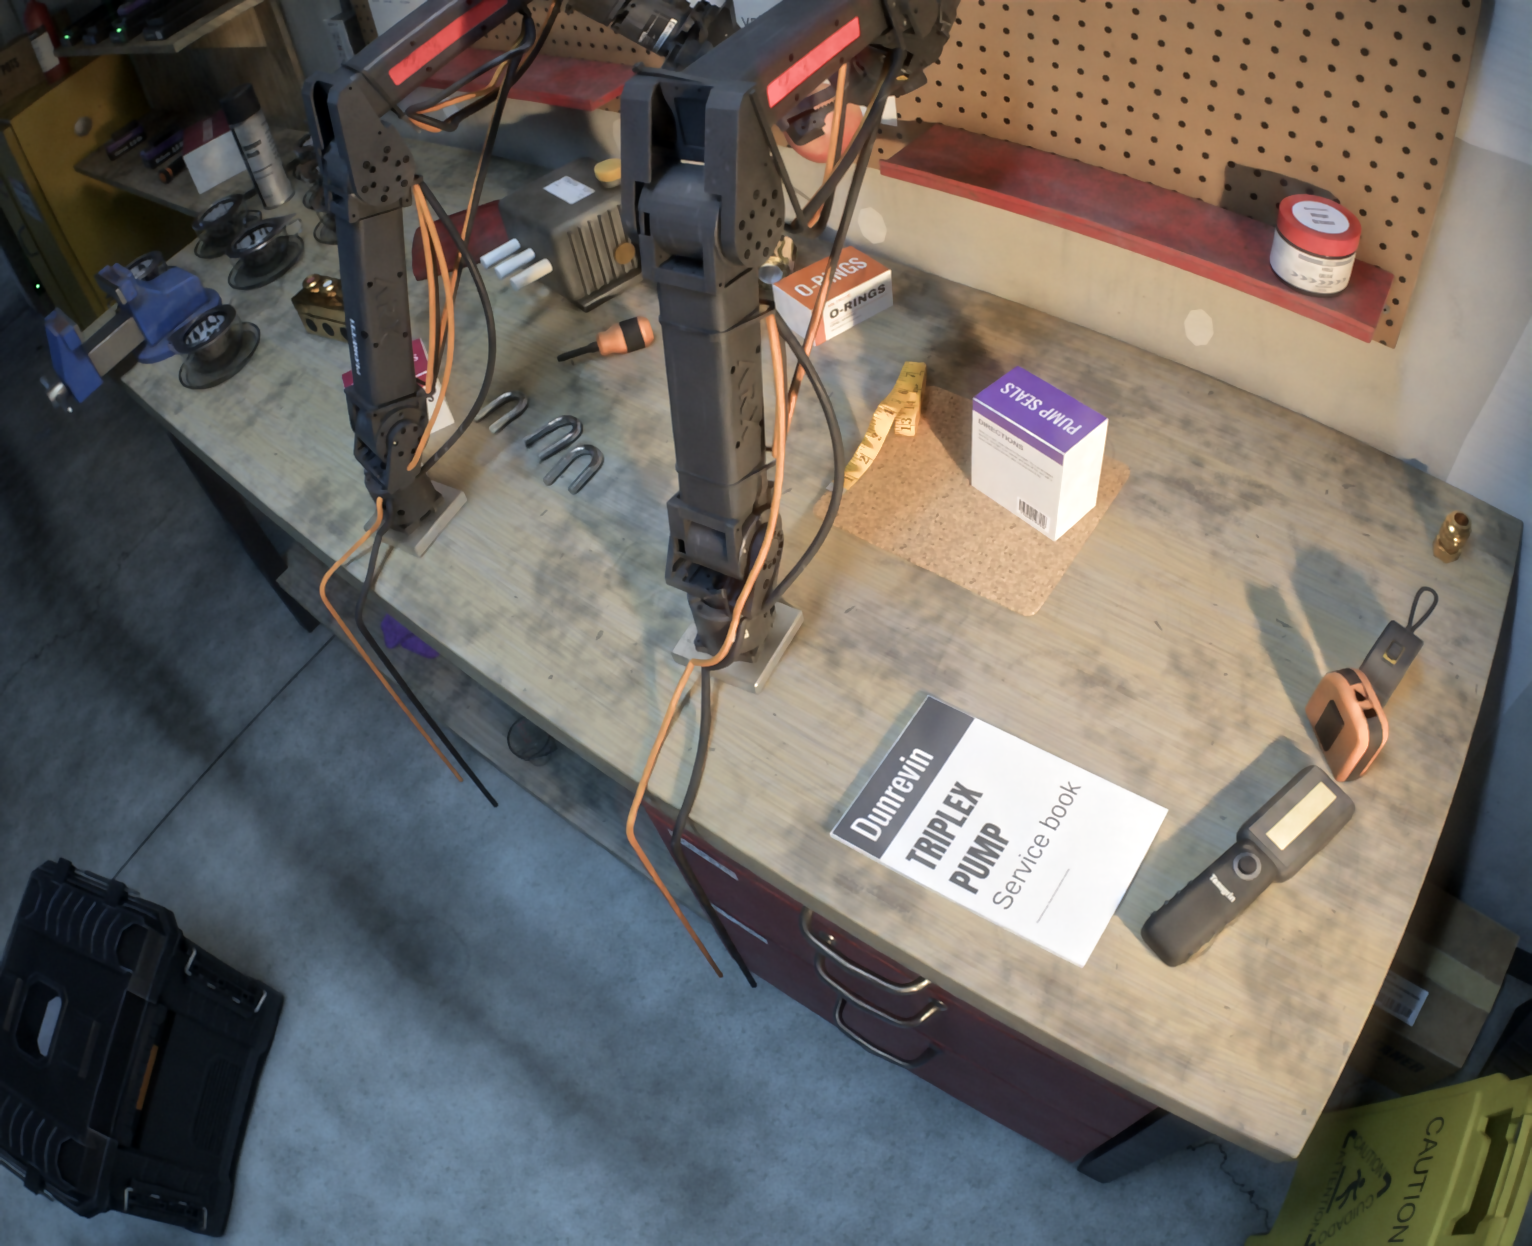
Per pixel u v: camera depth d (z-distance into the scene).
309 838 1.776
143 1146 1.123
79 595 2.260
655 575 0.925
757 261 0.606
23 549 2.416
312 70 1.644
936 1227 1.283
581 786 1.603
